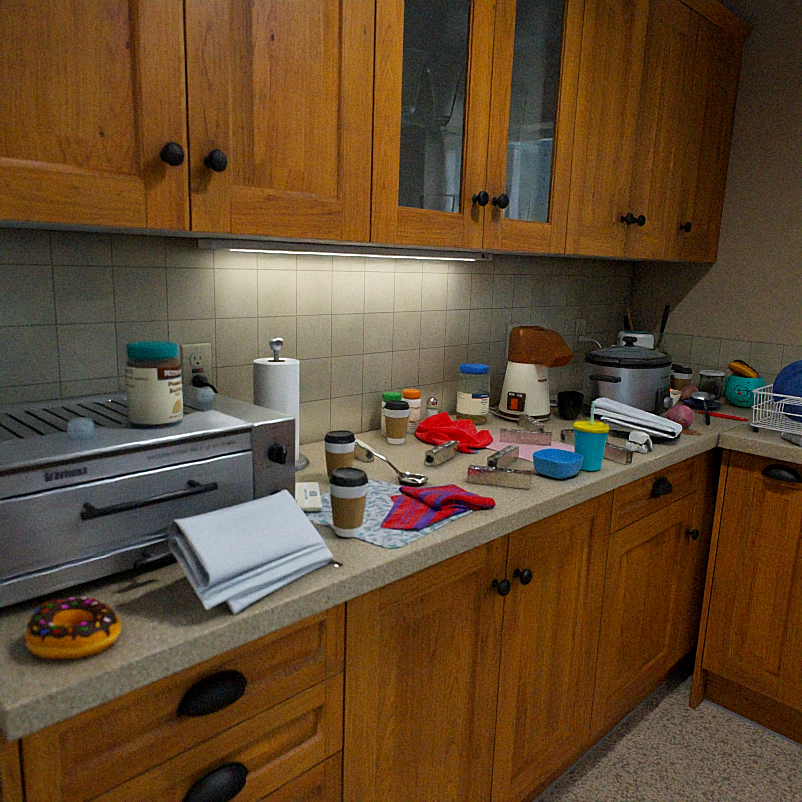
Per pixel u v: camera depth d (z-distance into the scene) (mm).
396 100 1316
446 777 1341
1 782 736
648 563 1867
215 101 1060
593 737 1955
